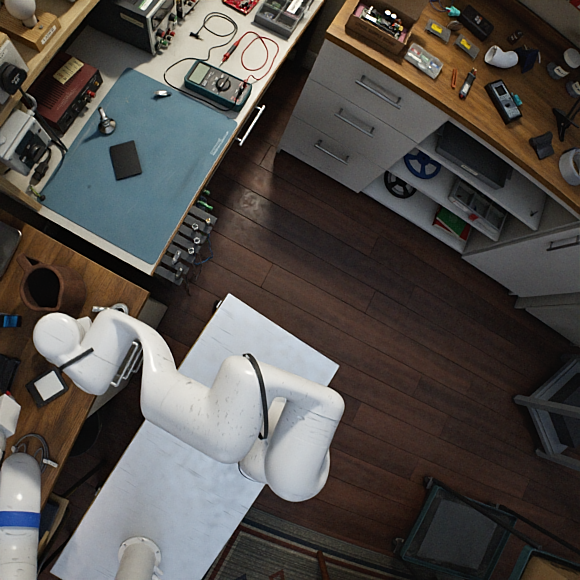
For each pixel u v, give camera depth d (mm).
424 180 1606
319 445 534
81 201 991
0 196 1145
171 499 1045
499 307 2043
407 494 1850
